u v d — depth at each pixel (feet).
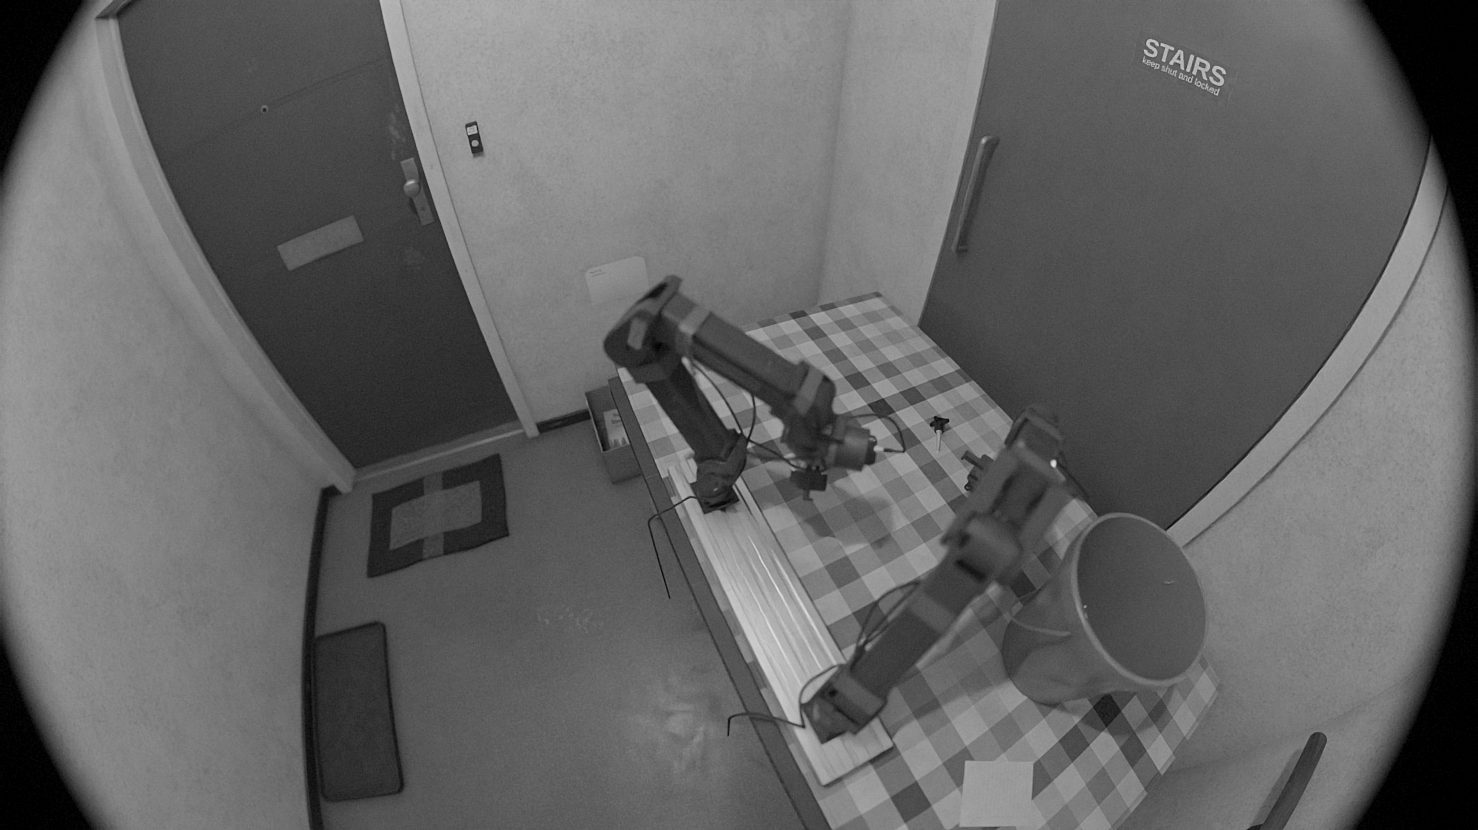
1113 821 1.426
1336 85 0.640
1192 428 2.082
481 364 5.572
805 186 5.194
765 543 2.637
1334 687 0.994
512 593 4.750
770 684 2.079
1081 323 2.761
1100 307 2.573
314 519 4.976
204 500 3.009
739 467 2.505
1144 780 1.530
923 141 3.673
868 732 1.906
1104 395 2.713
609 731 3.817
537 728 3.781
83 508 1.466
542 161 3.942
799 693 2.041
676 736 3.809
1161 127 1.721
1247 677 1.675
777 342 3.993
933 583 1.446
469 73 3.102
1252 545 1.732
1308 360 1.280
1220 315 1.759
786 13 3.646
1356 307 0.947
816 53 4.041
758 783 3.501
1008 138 2.804
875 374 3.730
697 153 4.471
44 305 1.141
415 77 2.876
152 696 1.574
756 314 6.351
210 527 3.001
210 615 2.625
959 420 3.391
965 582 1.364
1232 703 1.757
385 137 3.348
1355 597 0.988
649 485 3.047
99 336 1.831
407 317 4.706
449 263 4.521
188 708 1.899
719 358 1.923
